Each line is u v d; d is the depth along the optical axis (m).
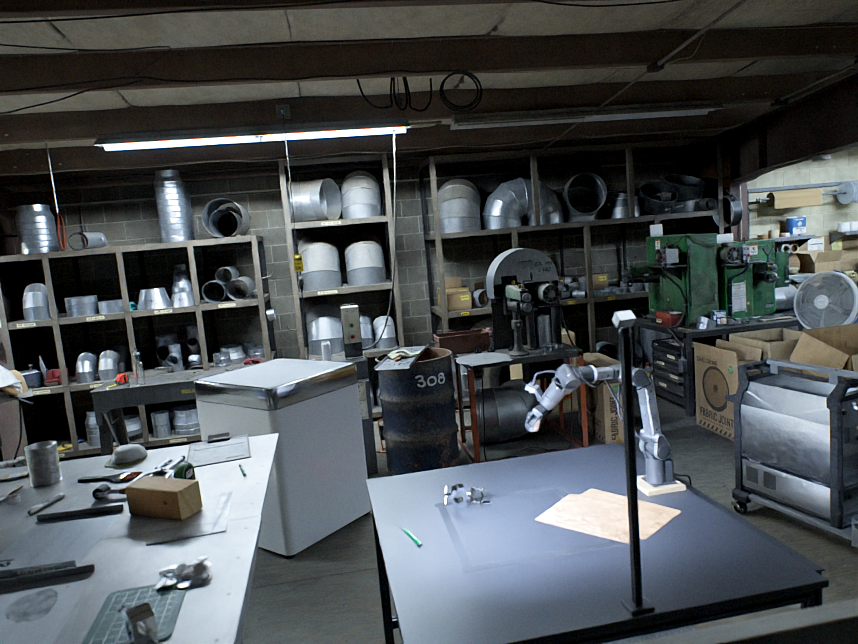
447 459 4.791
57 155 5.622
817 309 5.222
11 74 3.752
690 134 7.411
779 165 6.144
